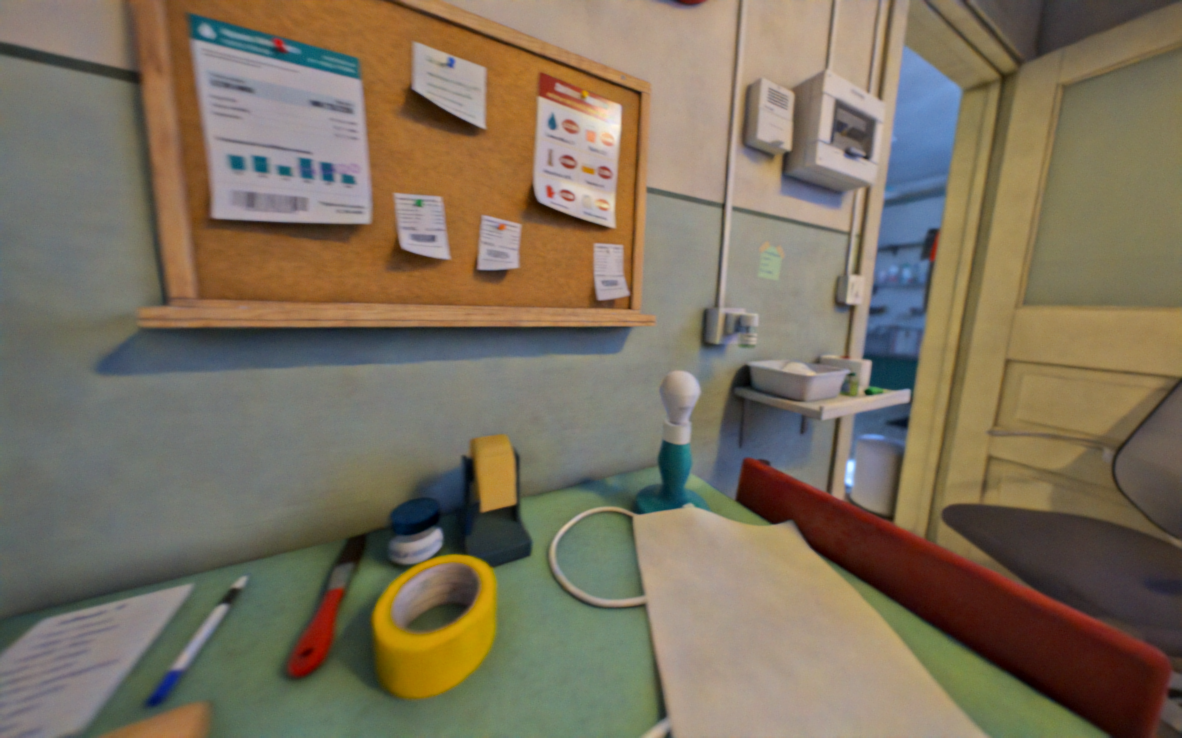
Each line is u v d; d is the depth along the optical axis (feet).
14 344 1.089
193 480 1.320
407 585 1.123
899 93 8.587
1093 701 0.933
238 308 1.279
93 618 1.111
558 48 1.683
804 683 0.981
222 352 1.311
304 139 1.316
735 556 1.464
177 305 1.206
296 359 1.415
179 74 1.156
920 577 1.259
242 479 1.385
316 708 0.904
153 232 1.192
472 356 1.732
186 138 1.181
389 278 1.504
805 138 2.438
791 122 2.405
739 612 1.220
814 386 2.225
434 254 1.525
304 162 1.327
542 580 1.343
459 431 1.750
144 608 1.151
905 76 7.967
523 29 1.645
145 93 1.113
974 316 4.717
